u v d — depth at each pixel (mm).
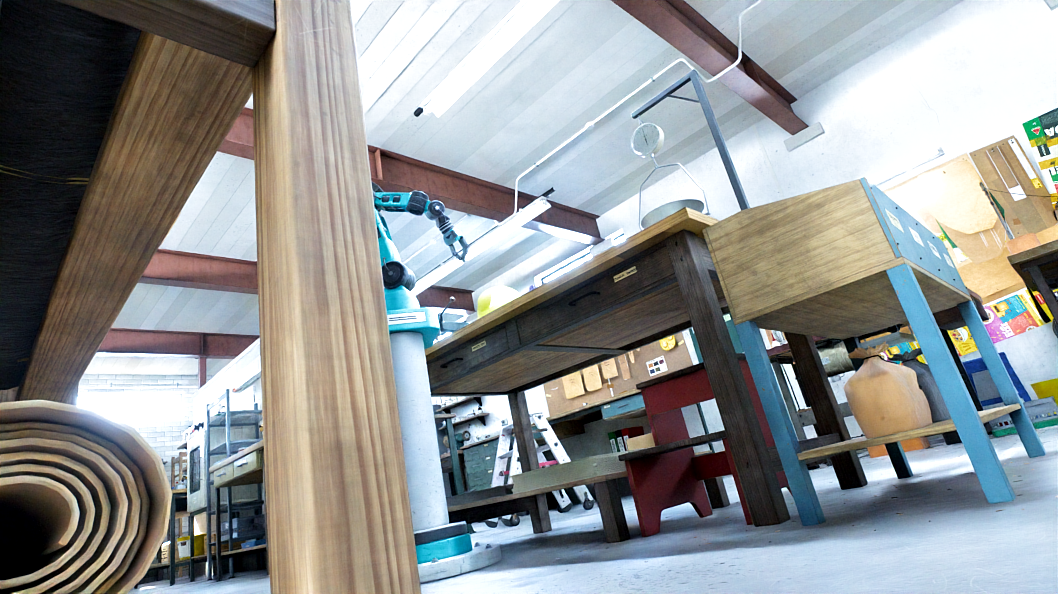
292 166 265
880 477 2024
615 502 1761
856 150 4615
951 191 4084
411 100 4112
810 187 4850
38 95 376
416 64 3792
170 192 482
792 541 1103
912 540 877
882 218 1220
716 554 1139
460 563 1693
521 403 3036
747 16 3938
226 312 7054
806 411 3652
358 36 3479
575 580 1174
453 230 2315
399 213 5596
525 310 2111
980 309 3083
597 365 6281
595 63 4110
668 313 2107
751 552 1078
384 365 256
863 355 1413
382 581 218
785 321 1511
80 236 516
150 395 8737
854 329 1846
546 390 6786
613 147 5205
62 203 491
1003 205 3878
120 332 6925
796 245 1346
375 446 238
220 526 4425
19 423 262
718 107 4915
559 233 5973
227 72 373
